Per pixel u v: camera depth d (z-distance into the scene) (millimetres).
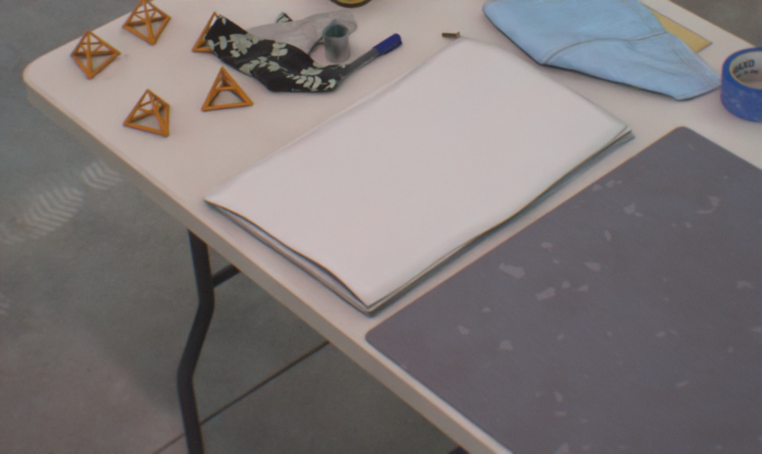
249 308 3363
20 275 3464
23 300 3410
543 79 2596
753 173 2444
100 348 3303
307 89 2631
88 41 2687
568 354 2205
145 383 3230
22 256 3505
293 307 2342
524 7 2742
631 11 2728
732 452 2074
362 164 2472
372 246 2334
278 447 3099
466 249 2362
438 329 2249
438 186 2430
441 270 2336
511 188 2422
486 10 2740
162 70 2697
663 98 2585
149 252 3495
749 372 2168
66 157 3730
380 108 2564
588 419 2124
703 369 2175
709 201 2406
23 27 4094
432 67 2629
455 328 2249
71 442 3132
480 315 2264
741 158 2469
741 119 2540
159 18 2792
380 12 2783
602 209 2404
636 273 2308
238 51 2711
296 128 2575
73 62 2724
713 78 2608
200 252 2821
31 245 3528
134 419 3166
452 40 2718
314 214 2400
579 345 2216
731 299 2263
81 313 3375
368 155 2485
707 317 2241
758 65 2589
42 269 3473
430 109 2548
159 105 2623
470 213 2387
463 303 2282
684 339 2215
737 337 2213
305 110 2606
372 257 2319
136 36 2767
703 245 2341
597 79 2627
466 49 2653
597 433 2106
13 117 3842
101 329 3340
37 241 3536
